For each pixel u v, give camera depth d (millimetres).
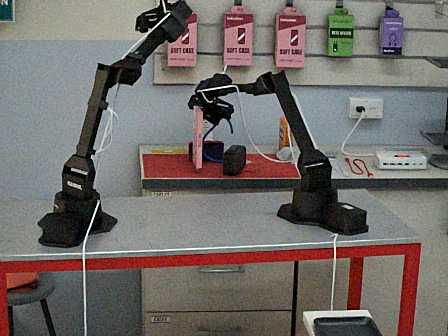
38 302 3830
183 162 3480
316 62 3680
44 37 3583
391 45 3616
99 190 3742
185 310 3441
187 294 3427
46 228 2680
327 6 3632
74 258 2642
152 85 3664
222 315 3458
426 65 3721
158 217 2944
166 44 3612
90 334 3882
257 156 3582
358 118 3767
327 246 2777
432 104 3781
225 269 3417
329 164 2995
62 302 3839
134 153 3720
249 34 3576
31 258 2618
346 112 3757
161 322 3442
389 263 3469
